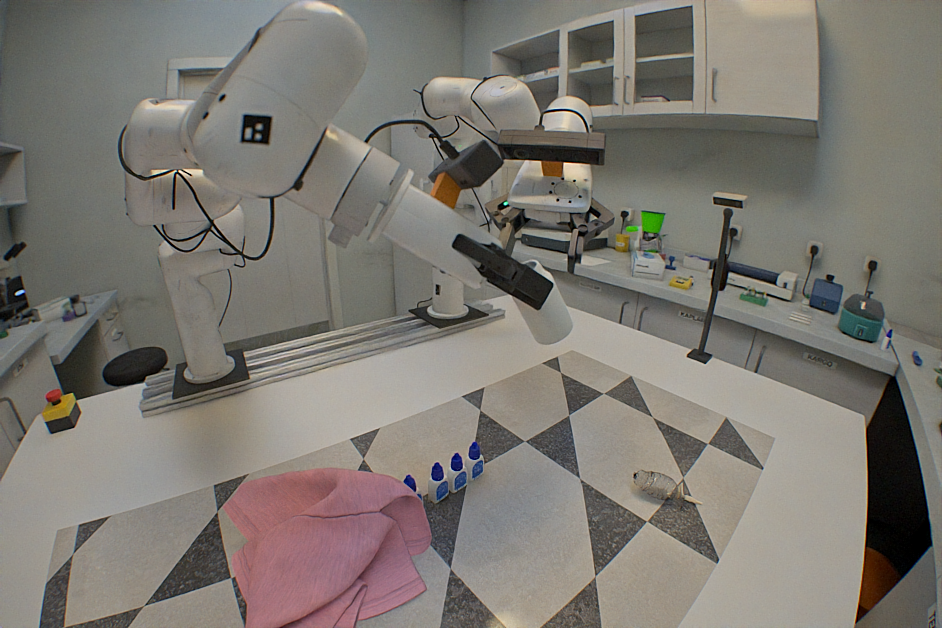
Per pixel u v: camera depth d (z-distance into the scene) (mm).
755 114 1033
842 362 762
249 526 391
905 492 881
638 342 1018
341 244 300
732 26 970
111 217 1486
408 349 946
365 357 894
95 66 1121
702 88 1159
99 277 1518
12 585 171
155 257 1735
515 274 318
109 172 1402
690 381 800
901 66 666
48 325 1035
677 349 974
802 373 867
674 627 285
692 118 1294
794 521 387
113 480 402
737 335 1026
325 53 175
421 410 692
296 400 695
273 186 195
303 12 162
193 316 623
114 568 270
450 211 286
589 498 484
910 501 856
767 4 832
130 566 283
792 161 1166
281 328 2490
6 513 252
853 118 903
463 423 656
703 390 759
